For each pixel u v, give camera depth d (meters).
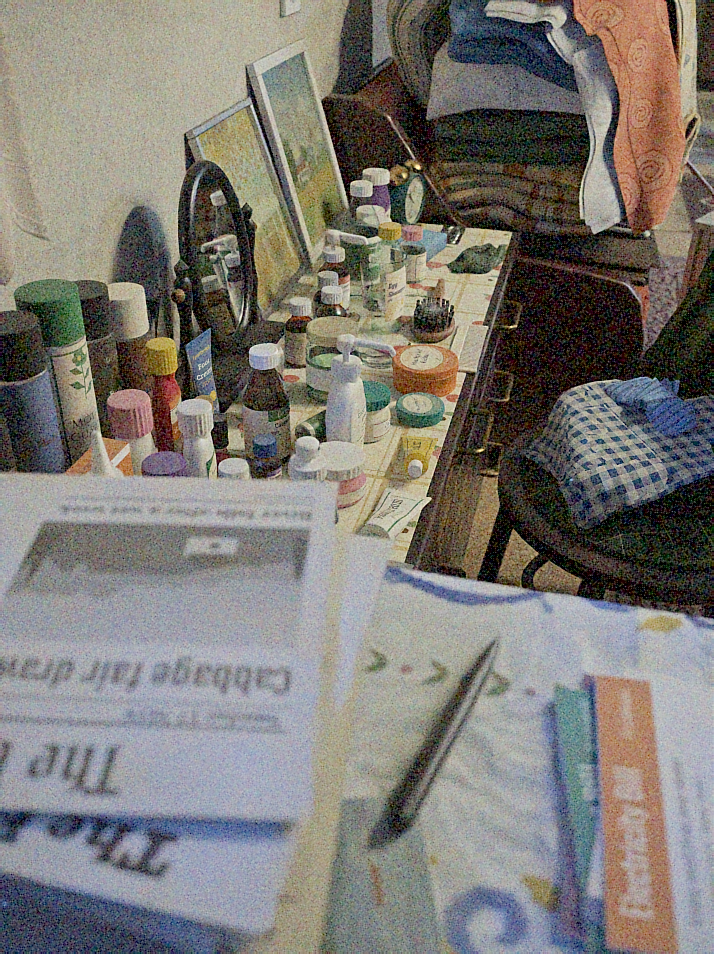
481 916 0.368
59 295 0.842
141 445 0.911
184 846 0.312
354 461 0.968
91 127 1.004
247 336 1.292
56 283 0.867
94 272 1.060
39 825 0.317
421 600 0.529
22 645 0.384
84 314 0.908
